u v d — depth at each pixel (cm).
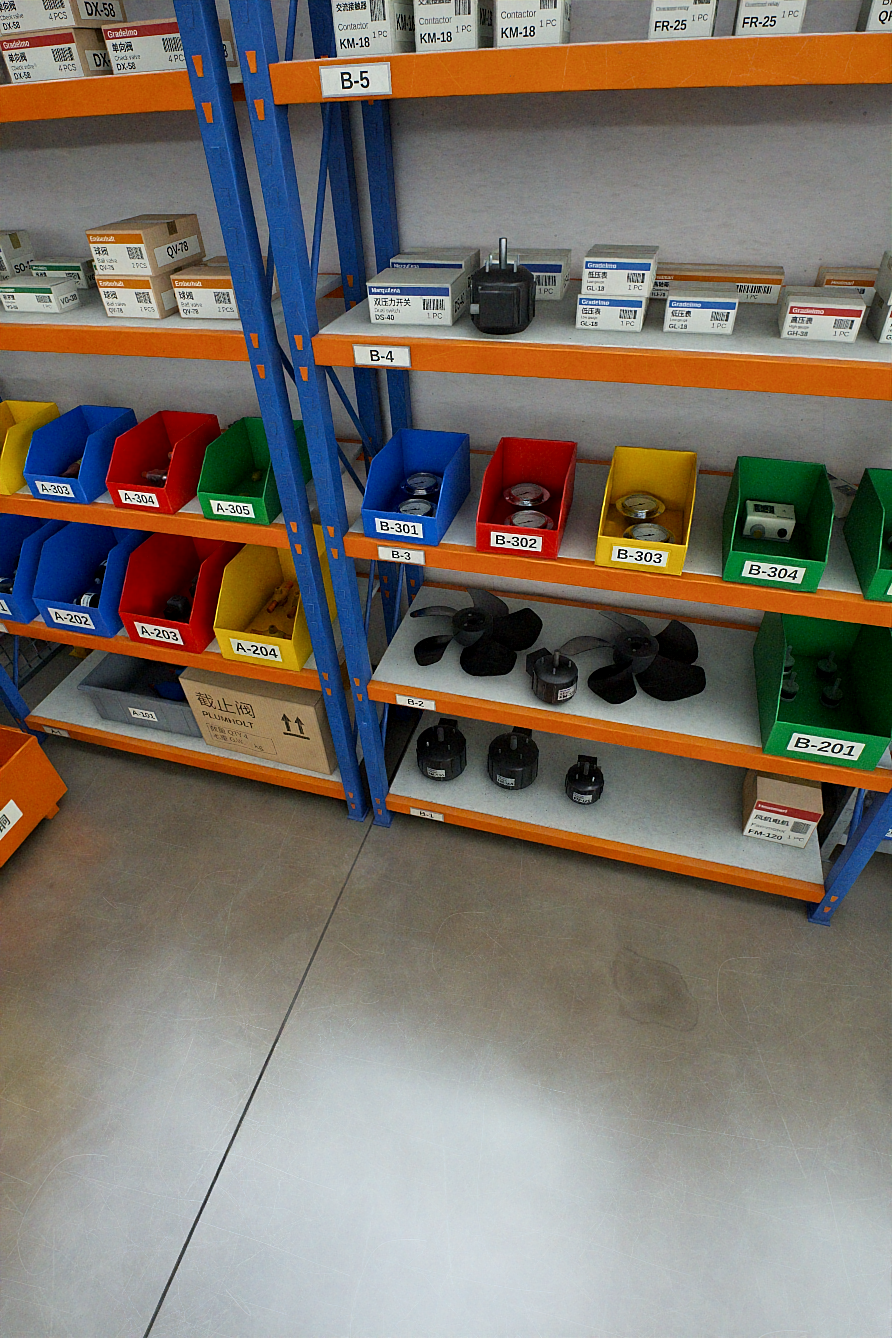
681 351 96.6
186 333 114.3
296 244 100.2
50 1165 135.8
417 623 176.2
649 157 119.1
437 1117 140.1
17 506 153.5
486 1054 148.8
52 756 220.5
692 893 175.5
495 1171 132.6
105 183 148.2
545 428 156.5
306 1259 123.4
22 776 187.4
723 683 155.0
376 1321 116.7
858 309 93.4
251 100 89.3
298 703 177.5
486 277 100.4
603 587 123.5
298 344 109.6
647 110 114.9
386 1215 128.0
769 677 142.6
